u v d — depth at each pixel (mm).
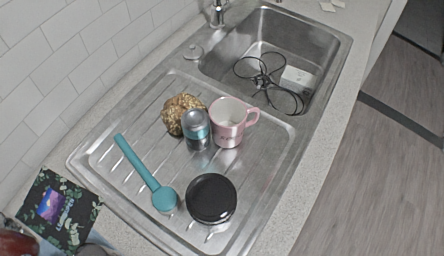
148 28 697
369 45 815
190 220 501
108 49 603
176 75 713
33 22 380
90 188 520
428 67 2135
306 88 846
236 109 574
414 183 1462
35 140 509
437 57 2249
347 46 796
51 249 438
